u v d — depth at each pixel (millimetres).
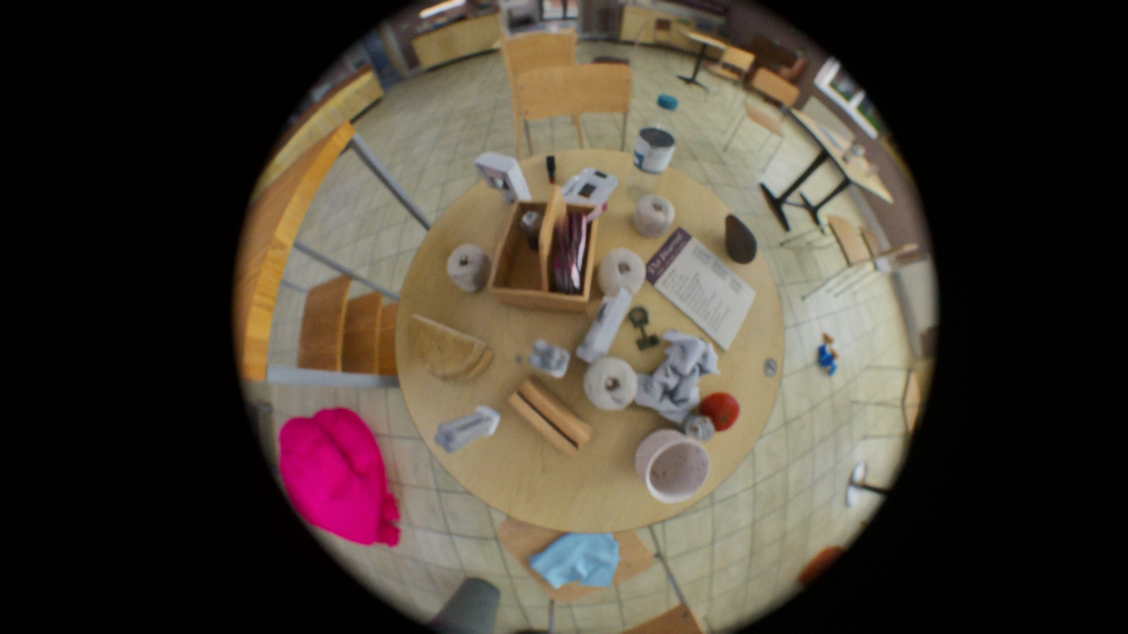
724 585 629
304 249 408
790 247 1301
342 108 1684
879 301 1224
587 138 1527
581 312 345
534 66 808
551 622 286
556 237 299
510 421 304
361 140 253
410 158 1517
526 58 749
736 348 341
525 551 439
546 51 729
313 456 470
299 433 480
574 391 320
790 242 1316
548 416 277
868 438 792
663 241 394
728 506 824
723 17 1939
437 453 281
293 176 159
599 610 614
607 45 2724
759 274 383
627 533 467
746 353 338
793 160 1721
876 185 675
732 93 2213
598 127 1585
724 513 812
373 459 802
